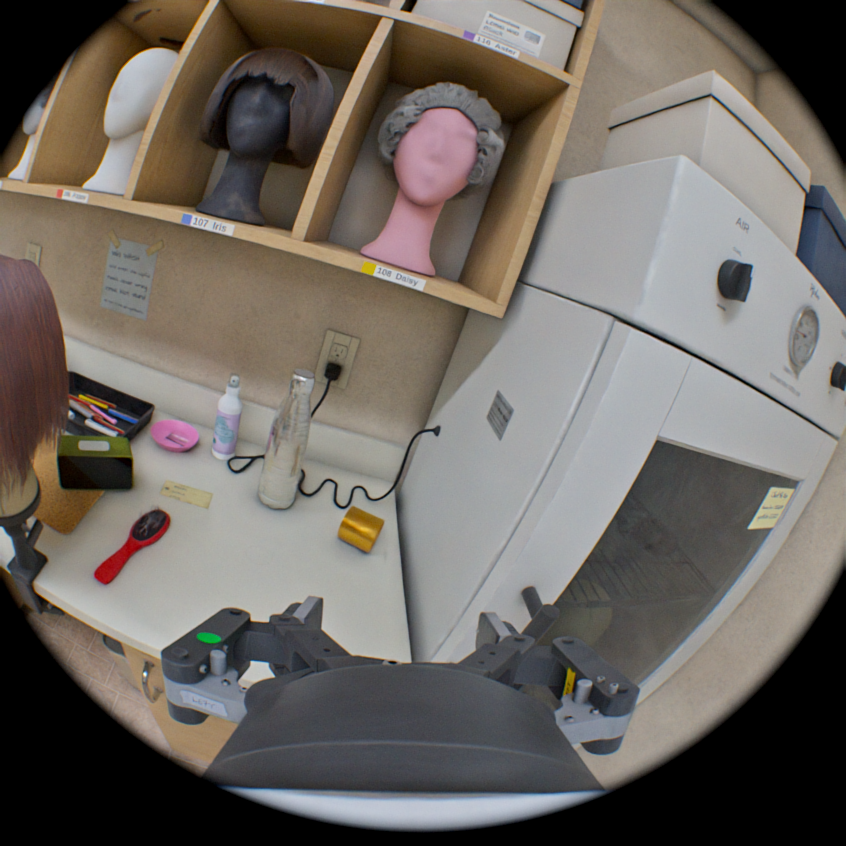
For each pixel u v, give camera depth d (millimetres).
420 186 559
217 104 472
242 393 875
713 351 341
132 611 368
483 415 601
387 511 831
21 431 226
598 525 388
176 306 802
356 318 854
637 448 364
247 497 708
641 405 350
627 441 360
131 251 750
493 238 673
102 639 637
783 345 352
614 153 518
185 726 470
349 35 515
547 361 459
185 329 819
